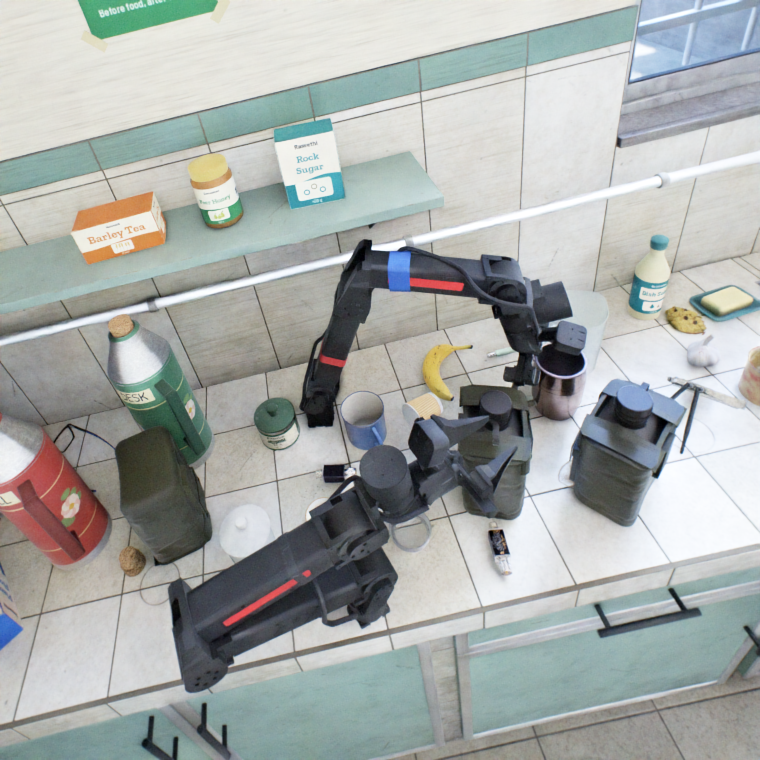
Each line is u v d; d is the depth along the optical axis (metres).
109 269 0.900
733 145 1.120
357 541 0.681
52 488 0.898
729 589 0.928
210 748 1.048
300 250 1.128
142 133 0.942
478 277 0.855
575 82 0.995
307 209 0.927
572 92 1.006
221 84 0.923
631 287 1.192
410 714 1.103
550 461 0.982
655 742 1.257
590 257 1.245
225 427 1.197
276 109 0.949
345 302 0.902
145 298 1.146
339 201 0.927
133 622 0.904
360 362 1.271
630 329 1.186
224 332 1.229
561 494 0.930
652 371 1.089
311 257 1.142
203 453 1.119
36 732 0.842
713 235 1.256
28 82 0.880
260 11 0.865
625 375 1.096
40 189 0.979
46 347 1.186
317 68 0.928
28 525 0.902
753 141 1.121
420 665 0.955
